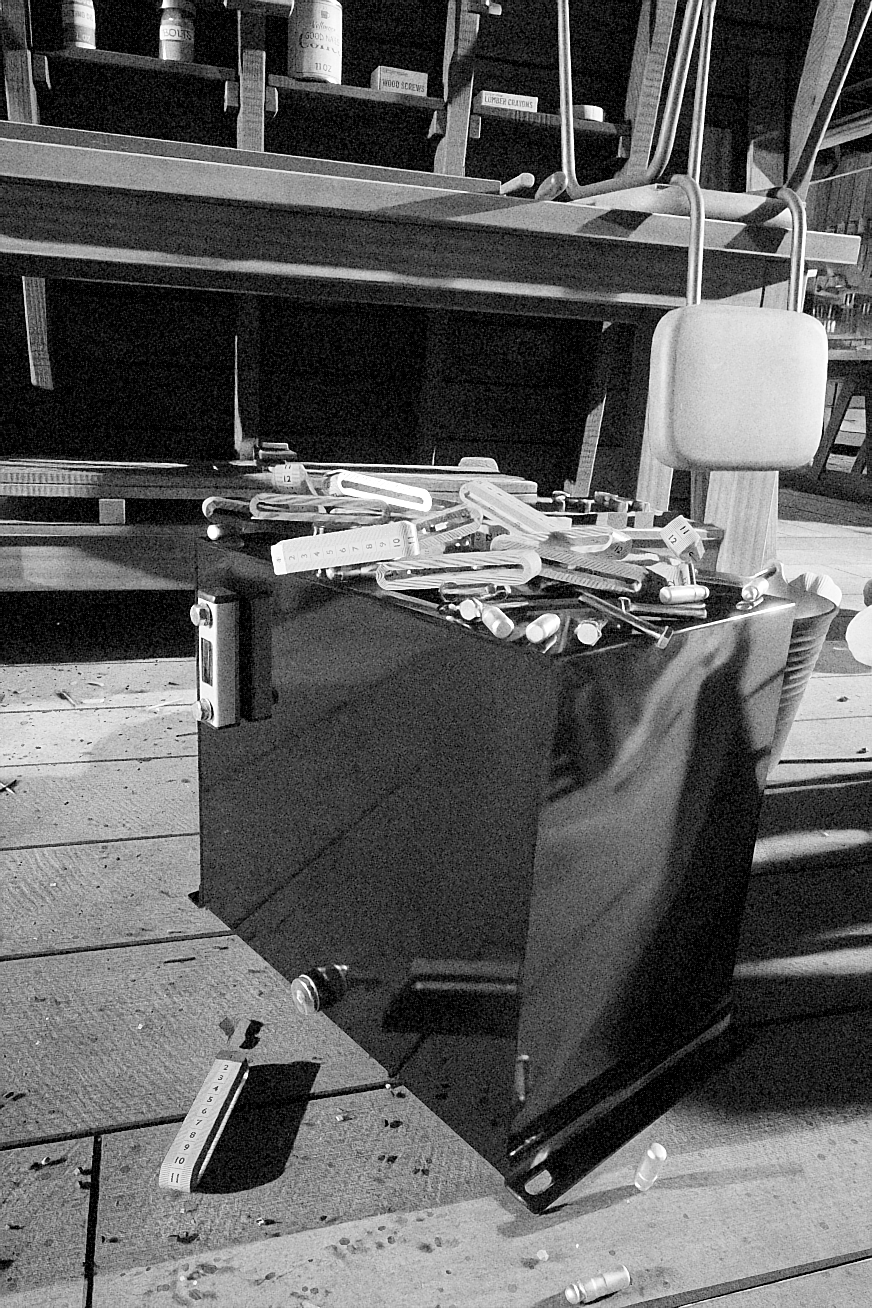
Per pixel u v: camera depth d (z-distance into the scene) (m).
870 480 5.732
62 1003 0.717
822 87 2.016
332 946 0.686
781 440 1.563
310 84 1.776
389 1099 0.641
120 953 0.781
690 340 1.467
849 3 1.953
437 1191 0.571
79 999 0.722
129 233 1.327
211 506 0.721
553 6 1.933
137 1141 0.595
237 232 1.365
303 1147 0.598
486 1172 0.587
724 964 0.708
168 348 2.038
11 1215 0.538
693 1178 0.591
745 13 2.037
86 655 1.547
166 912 0.842
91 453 2.095
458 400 2.262
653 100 1.939
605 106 2.048
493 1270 0.522
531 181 1.547
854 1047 0.718
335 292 1.823
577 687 0.497
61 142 1.238
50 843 0.949
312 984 0.690
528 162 2.059
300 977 0.696
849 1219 0.568
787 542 3.151
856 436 7.738
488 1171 0.587
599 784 0.535
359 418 2.218
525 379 2.282
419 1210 0.557
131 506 1.627
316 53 1.756
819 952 0.838
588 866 0.548
